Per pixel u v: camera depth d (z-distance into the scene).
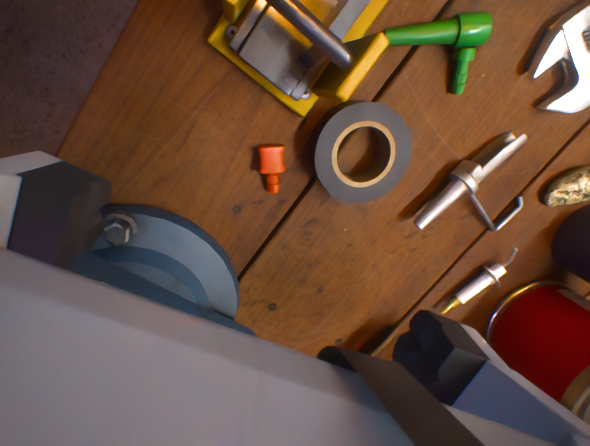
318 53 0.167
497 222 0.274
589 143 0.258
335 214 0.248
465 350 0.075
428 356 0.081
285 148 0.216
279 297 0.268
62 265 0.067
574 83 0.226
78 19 0.905
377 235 0.260
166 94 0.201
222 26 0.184
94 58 0.945
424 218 0.241
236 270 0.253
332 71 0.181
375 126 0.208
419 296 0.290
